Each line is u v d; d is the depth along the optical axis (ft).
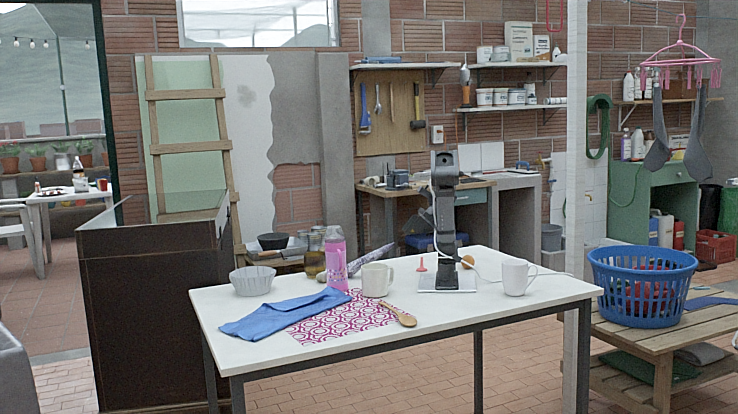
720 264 14.985
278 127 11.761
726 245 14.988
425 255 7.634
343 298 5.904
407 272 6.895
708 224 16.179
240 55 11.268
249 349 4.850
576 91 6.849
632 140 15.319
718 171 16.549
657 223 14.810
